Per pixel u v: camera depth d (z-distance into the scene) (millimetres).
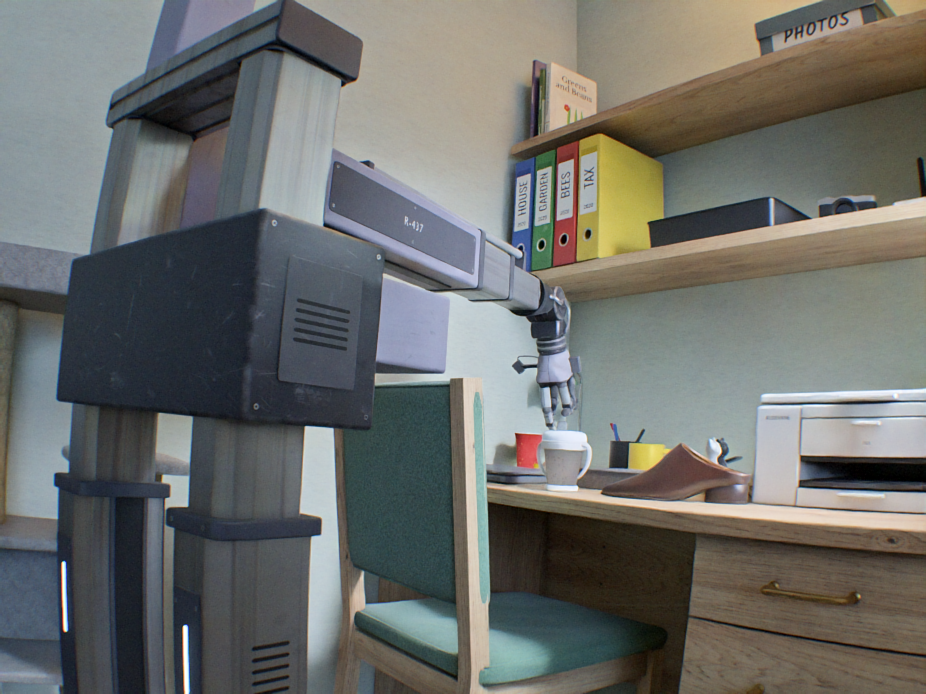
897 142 1372
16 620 1168
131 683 720
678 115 1675
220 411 568
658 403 1869
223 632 550
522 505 1312
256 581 577
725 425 1693
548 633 1260
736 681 934
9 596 1166
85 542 700
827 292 1504
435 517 1144
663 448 1643
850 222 1202
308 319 607
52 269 1042
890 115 1386
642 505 1103
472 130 1993
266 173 607
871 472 1288
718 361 1732
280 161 620
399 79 1859
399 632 1254
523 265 1370
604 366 2038
